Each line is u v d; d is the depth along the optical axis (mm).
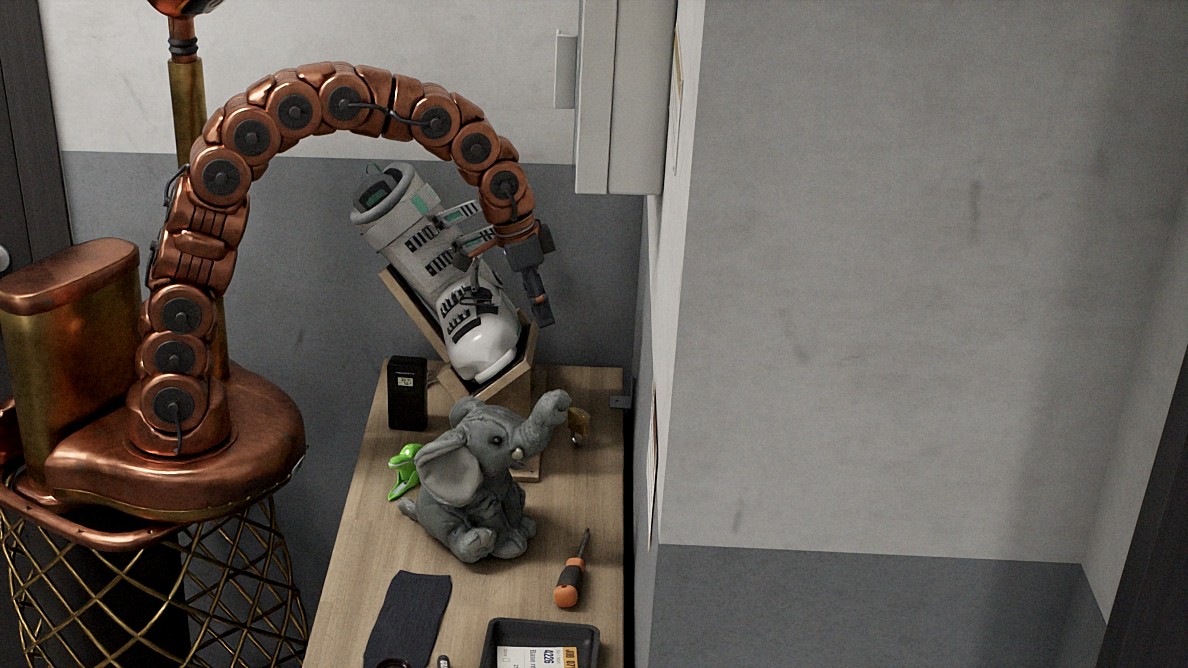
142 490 2424
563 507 2424
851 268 1517
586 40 1896
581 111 1944
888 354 1563
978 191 1463
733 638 1773
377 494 2459
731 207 1495
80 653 2746
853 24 1391
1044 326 1531
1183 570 1455
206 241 2269
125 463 2430
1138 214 1461
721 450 1641
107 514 2654
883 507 1661
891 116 1433
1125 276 1495
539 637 2145
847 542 1689
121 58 2618
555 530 2372
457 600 2227
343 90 2198
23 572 3237
